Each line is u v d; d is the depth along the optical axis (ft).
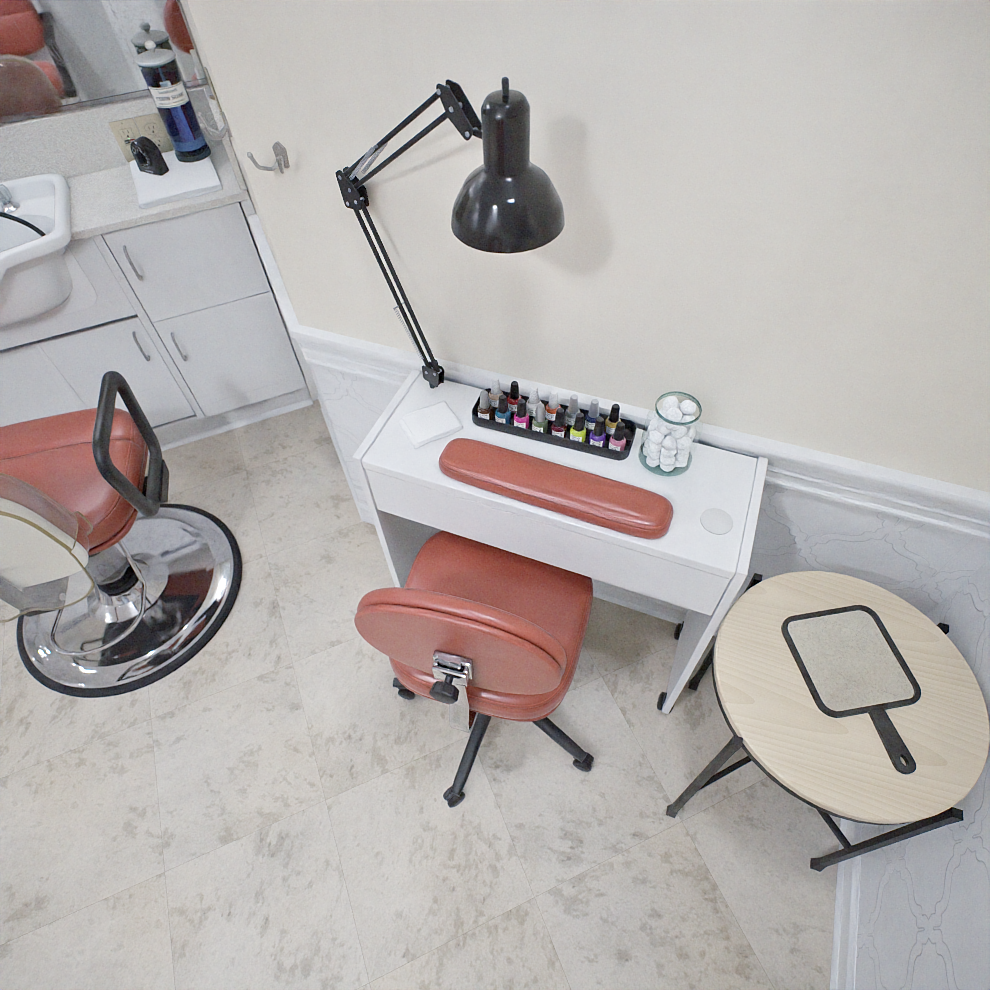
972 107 2.453
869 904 4.348
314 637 6.254
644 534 3.673
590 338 4.006
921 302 3.076
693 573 3.739
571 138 3.115
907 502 3.987
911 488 3.830
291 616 6.404
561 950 4.654
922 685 3.709
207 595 6.467
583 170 3.213
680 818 5.151
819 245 3.055
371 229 3.817
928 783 3.390
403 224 3.886
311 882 4.981
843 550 4.581
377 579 6.626
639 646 6.061
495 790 5.335
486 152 2.656
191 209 5.830
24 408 6.757
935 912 3.597
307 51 3.288
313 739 5.652
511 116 2.507
